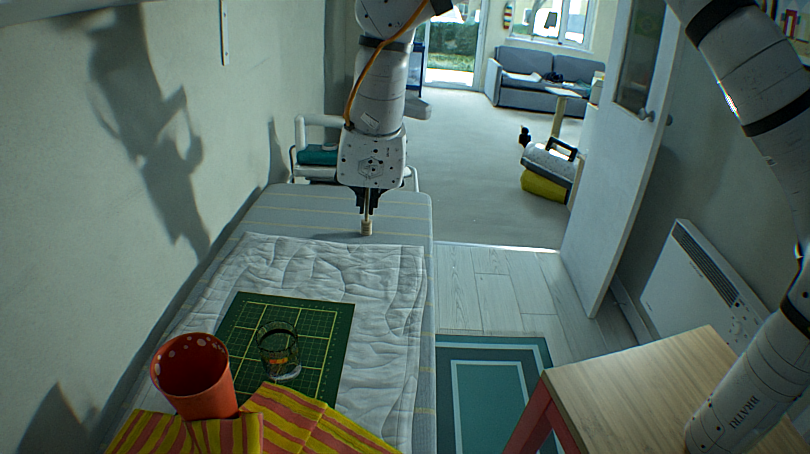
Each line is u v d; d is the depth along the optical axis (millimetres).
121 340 405
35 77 240
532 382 1468
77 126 311
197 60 534
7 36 195
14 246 240
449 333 1697
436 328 1719
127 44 365
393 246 681
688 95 1371
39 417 252
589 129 3719
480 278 2043
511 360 1567
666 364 506
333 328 506
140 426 340
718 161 1200
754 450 355
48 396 270
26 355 248
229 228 734
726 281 1028
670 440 394
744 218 1055
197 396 296
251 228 702
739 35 249
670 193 1525
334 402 409
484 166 3367
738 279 1012
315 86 1284
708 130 1253
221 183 682
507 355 1591
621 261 1935
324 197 821
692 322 1182
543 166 2792
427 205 819
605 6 5197
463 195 2855
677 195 1471
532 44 5639
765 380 286
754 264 991
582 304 1874
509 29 5658
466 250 2256
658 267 1448
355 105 509
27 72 229
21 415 228
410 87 5383
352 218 755
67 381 301
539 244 2358
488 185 3036
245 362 442
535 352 1607
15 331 237
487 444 1230
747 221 1039
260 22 747
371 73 464
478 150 3705
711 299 1094
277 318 512
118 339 399
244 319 503
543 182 2843
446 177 3107
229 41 628
